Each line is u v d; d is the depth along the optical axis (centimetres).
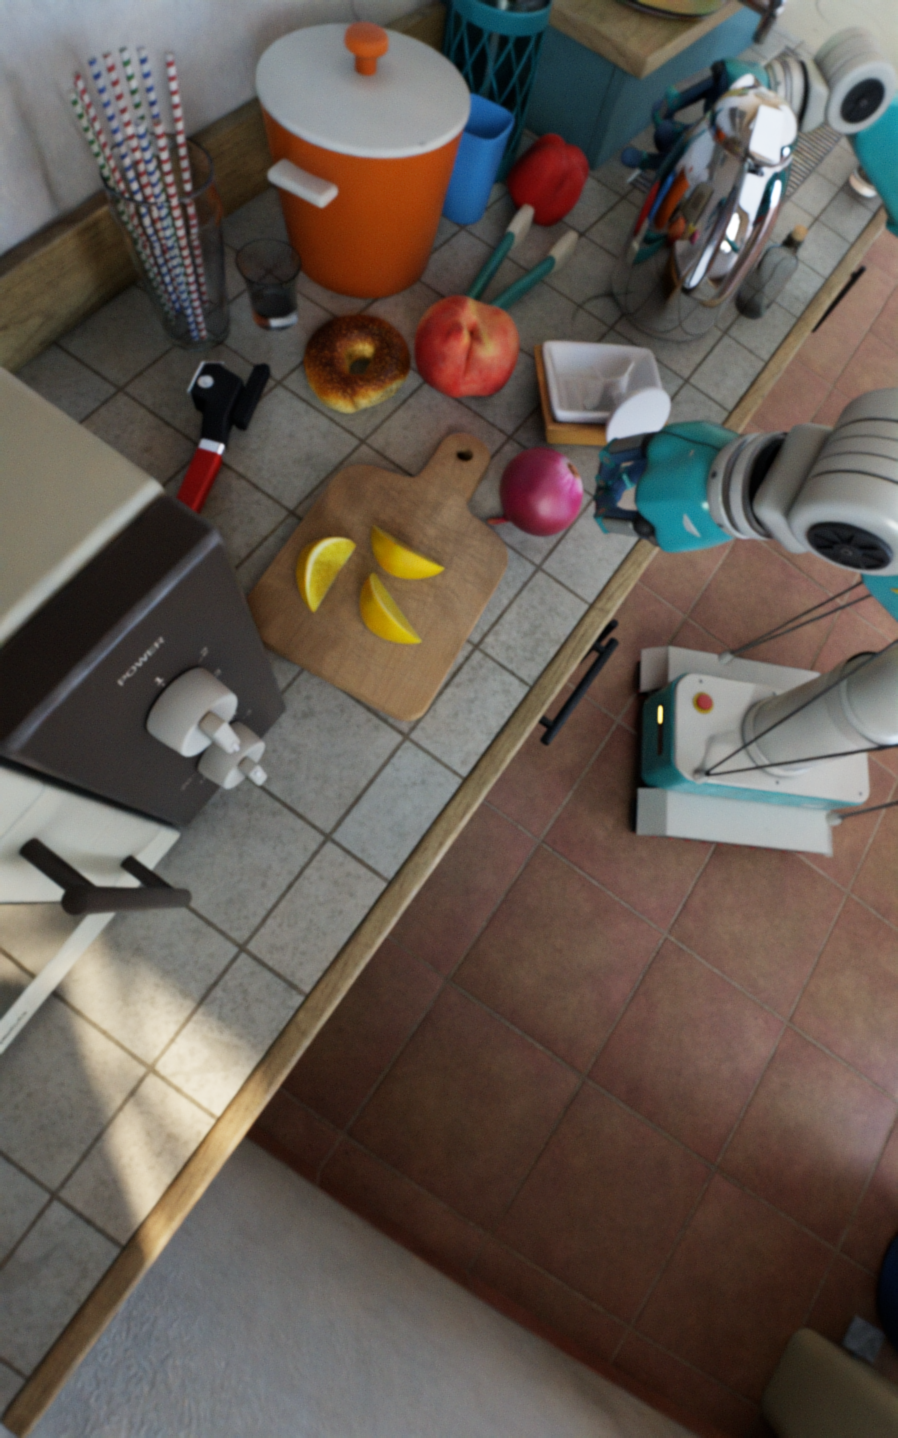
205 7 46.4
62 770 24.8
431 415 59.1
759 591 170.5
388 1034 127.3
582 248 68.5
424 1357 83.6
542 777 146.6
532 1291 119.6
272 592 50.2
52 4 37.8
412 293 62.6
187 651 27.9
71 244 49.4
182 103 50.9
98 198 49.7
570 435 58.5
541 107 69.4
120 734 27.3
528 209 64.2
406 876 48.2
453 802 50.3
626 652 158.6
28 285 48.6
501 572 54.2
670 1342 121.1
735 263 56.8
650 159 62.3
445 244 65.1
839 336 203.7
